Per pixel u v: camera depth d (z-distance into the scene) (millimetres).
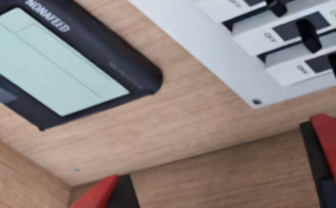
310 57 388
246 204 486
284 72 405
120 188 127
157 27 435
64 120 517
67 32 435
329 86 418
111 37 443
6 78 492
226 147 522
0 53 470
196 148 533
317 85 420
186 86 475
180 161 555
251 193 487
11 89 502
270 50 407
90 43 438
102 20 444
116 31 449
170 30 418
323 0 353
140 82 457
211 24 404
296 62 395
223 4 374
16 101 513
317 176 97
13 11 432
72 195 634
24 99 508
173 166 558
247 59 420
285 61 398
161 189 556
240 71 430
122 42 449
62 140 575
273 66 404
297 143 477
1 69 484
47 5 422
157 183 563
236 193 498
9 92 503
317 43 356
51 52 454
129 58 449
